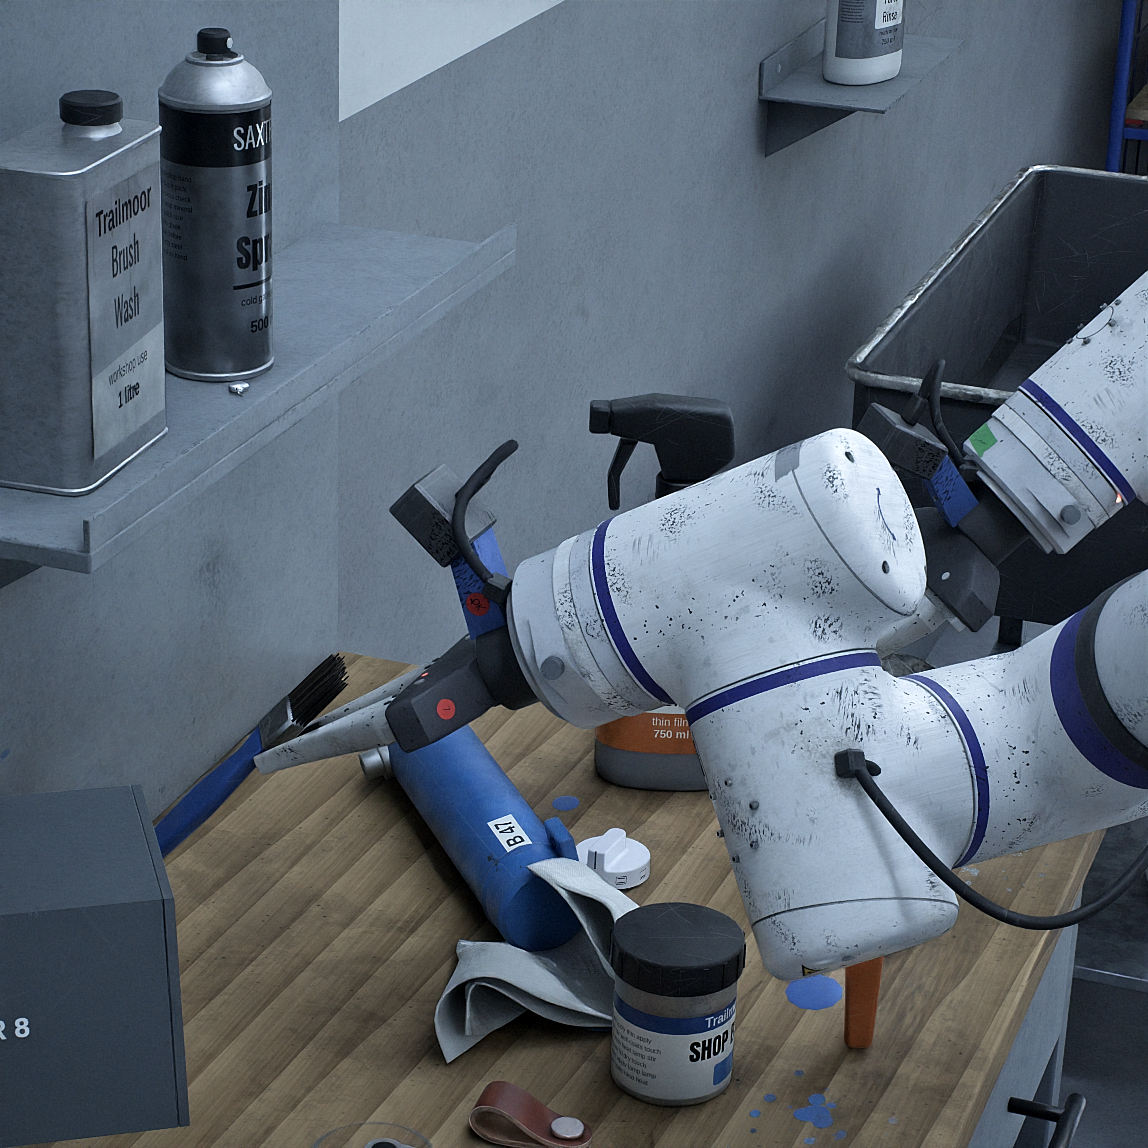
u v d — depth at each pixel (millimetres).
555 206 2535
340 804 1974
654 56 2725
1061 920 1373
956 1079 1688
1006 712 1472
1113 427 1812
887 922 1411
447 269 1901
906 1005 1761
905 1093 1673
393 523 2300
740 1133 1630
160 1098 1048
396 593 2330
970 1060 1707
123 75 1743
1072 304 3791
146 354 1614
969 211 4193
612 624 1471
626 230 2730
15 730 1749
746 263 3135
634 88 2685
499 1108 1603
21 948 1035
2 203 1515
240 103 1682
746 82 3024
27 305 1532
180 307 1730
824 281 3467
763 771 1431
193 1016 1724
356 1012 1733
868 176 3588
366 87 2113
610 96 2625
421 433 2325
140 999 1046
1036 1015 1883
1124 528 2954
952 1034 1732
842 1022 1741
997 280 3598
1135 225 3726
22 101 1638
